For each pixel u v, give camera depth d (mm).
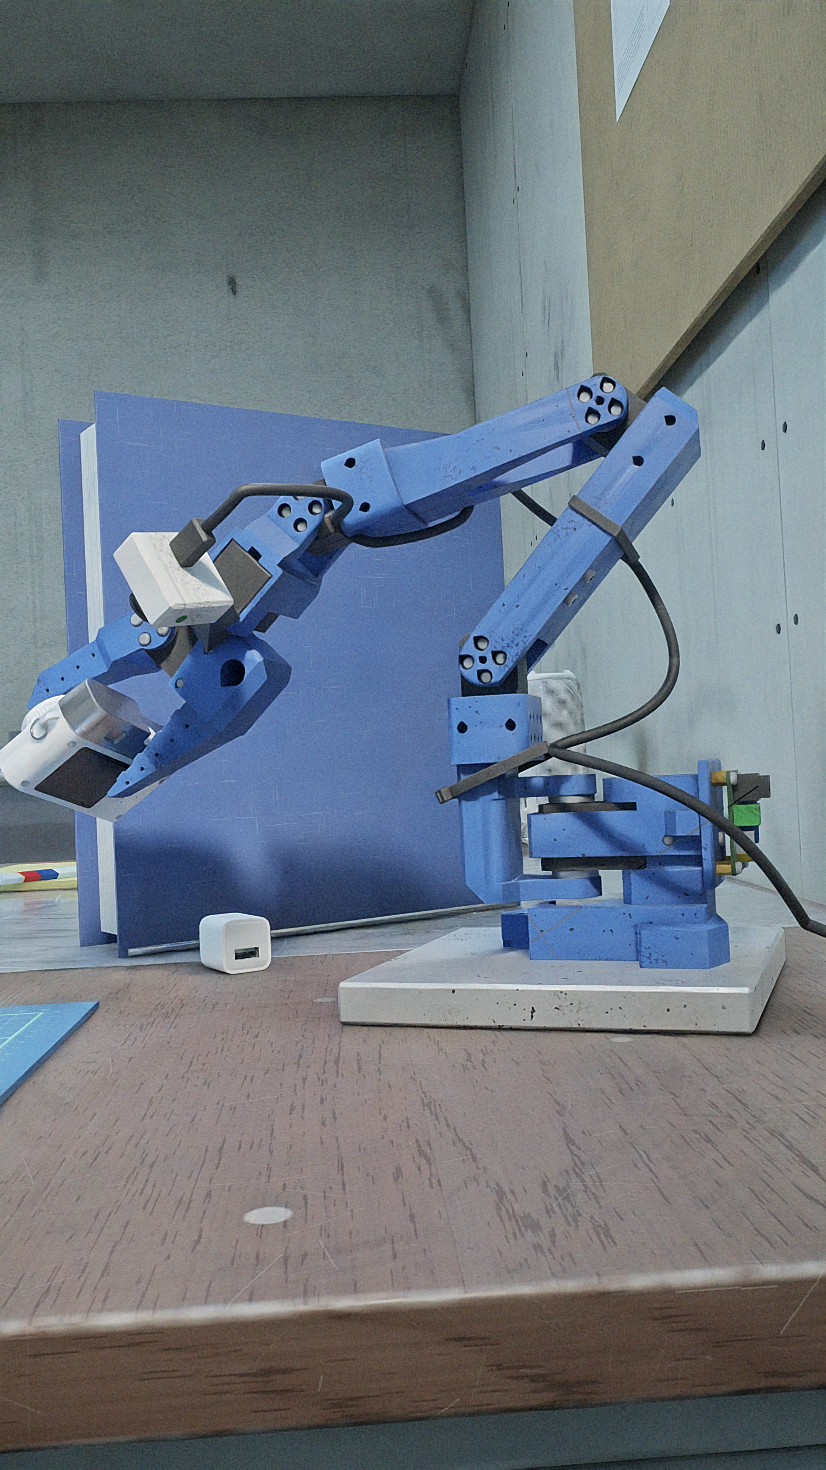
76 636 772
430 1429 279
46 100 2954
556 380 1942
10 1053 467
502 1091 391
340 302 2984
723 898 856
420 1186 307
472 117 2787
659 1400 247
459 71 2917
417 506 556
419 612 834
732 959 511
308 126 2992
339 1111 377
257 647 575
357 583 809
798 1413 283
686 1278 248
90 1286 256
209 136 2978
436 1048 454
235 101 2984
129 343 2954
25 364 2939
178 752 581
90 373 2946
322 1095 397
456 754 536
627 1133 341
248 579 553
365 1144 343
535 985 476
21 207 2949
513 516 2453
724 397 1131
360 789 802
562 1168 315
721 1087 383
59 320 2946
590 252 1505
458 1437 279
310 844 781
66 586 770
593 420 529
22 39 2706
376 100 3003
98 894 772
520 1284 248
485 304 2718
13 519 2927
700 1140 332
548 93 1896
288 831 773
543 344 2041
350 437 811
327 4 2636
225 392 2963
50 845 1758
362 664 808
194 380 2959
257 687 570
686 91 1091
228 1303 245
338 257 2987
